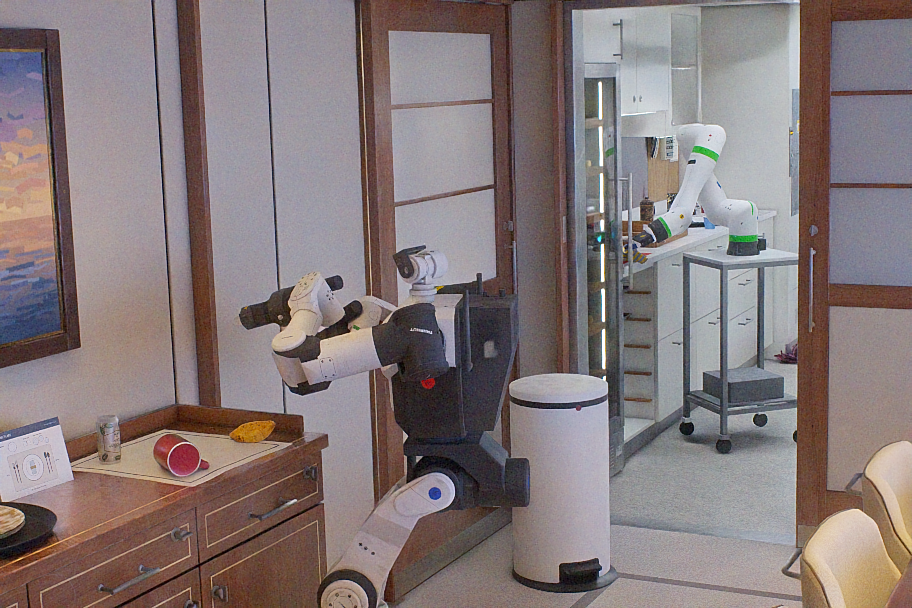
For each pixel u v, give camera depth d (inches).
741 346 319.24
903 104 191.51
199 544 124.38
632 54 278.40
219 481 125.79
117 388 141.17
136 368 143.65
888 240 195.18
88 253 136.49
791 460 255.35
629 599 190.00
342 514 181.22
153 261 145.32
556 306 217.75
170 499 120.52
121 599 115.24
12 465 122.18
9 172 125.63
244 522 130.38
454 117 201.23
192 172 148.96
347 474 181.90
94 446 137.18
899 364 196.82
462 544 208.26
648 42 286.46
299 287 129.61
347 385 180.93
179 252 149.07
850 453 201.81
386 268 184.56
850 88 194.31
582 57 216.58
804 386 202.98
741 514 225.06
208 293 150.44
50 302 131.04
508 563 205.65
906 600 106.40
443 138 198.51
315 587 141.89
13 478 122.01
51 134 129.61
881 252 195.85
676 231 250.92
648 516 225.56
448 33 198.44
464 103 202.88
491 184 212.47
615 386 247.35
